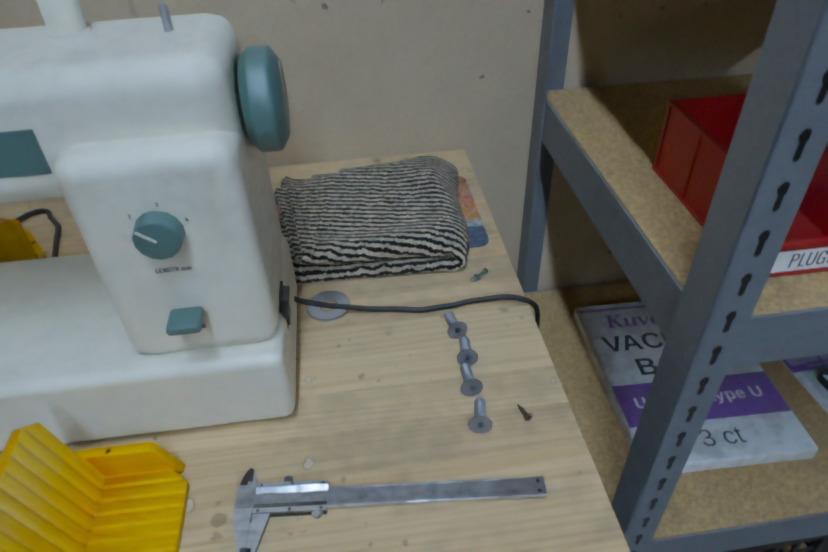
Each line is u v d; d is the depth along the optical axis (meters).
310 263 0.639
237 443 0.505
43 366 0.468
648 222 0.588
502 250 0.692
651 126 0.738
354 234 0.664
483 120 0.854
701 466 0.776
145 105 0.369
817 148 0.385
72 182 0.372
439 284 0.651
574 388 0.895
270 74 0.399
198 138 0.379
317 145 0.845
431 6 0.748
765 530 0.740
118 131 0.377
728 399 0.844
